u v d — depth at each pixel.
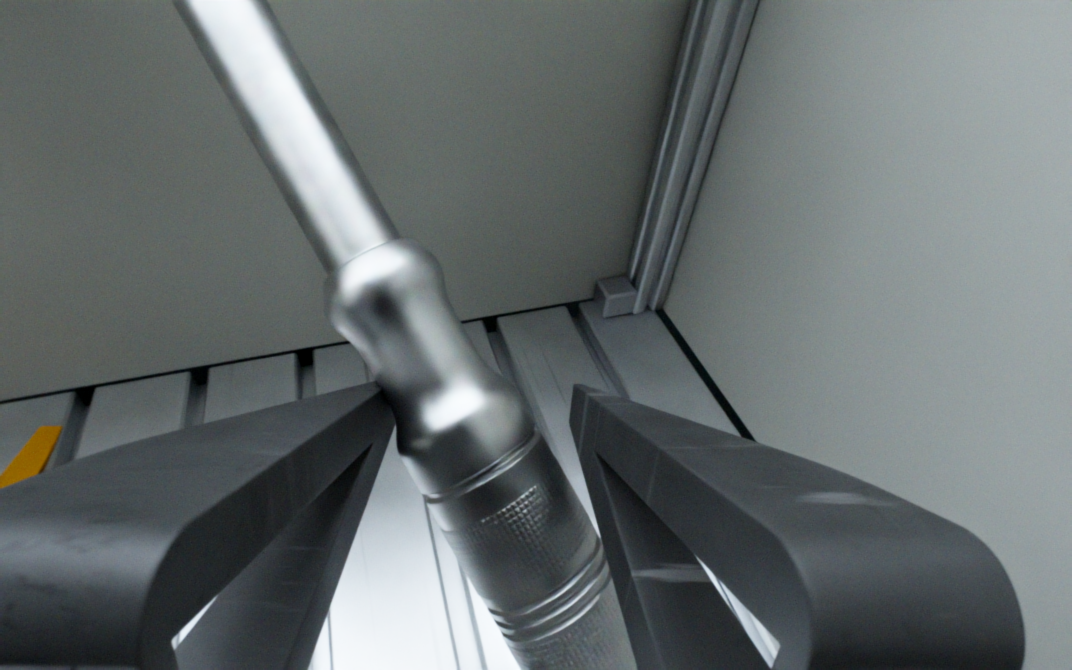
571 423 0.123
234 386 0.289
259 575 0.082
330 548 0.086
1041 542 0.160
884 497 0.060
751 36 0.235
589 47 0.240
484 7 0.217
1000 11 0.147
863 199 0.197
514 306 0.335
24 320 0.249
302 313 0.292
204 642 0.074
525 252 0.308
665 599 0.084
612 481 0.101
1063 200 0.141
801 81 0.214
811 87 0.210
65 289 0.245
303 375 0.311
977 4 0.152
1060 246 0.143
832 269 0.215
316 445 0.076
